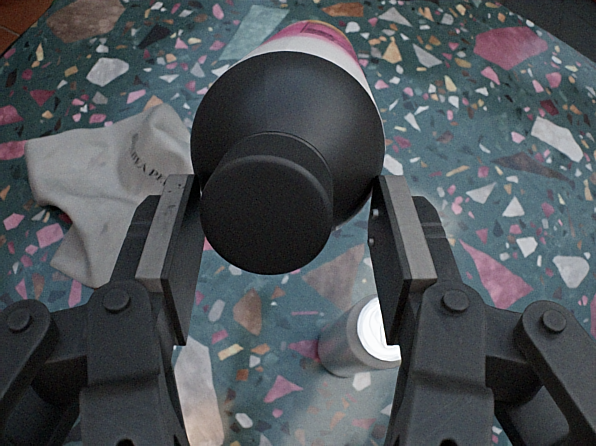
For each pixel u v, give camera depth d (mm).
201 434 467
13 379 64
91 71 619
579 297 591
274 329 523
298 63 108
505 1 2205
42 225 527
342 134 105
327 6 724
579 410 62
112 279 89
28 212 530
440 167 635
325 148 103
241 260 91
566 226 632
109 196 542
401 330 94
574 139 699
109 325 74
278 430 481
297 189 84
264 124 102
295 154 86
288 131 101
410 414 59
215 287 532
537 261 603
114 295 78
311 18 709
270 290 539
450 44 733
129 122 589
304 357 515
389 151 633
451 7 772
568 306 584
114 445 53
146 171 536
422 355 72
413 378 65
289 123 101
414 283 87
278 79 105
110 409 57
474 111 684
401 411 69
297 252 90
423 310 79
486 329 82
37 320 74
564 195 652
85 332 79
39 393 78
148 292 81
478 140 664
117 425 55
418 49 716
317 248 89
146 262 88
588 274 607
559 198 648
